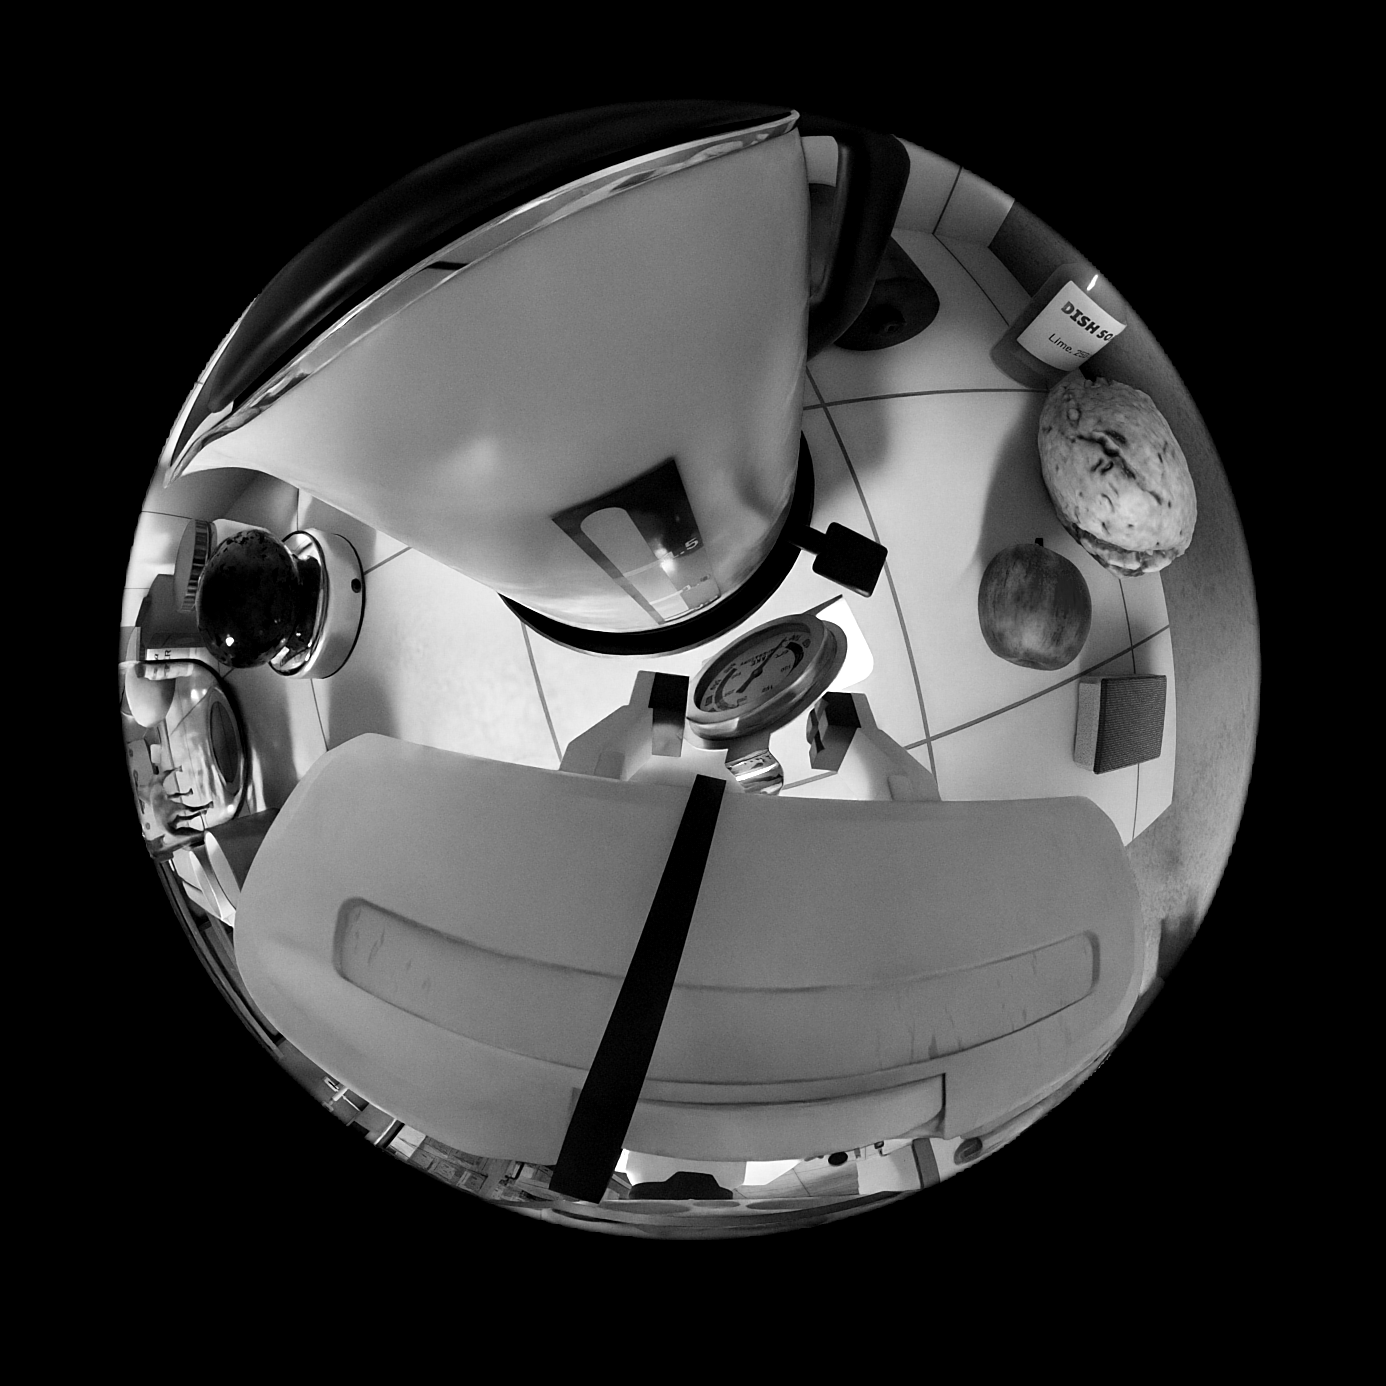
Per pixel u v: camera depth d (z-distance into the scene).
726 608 0.212
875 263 0.106
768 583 0.206
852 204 0.076
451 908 0.056
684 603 0.159
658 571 0.116
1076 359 0.146
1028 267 0.169
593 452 0.057
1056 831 0.072
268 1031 0.765
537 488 0.061
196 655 0.276
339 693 0.251
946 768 0.222
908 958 0.054
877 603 0.222
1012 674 0.217
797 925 0.060
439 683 0.243
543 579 0.104
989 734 0.219
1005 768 0.219
